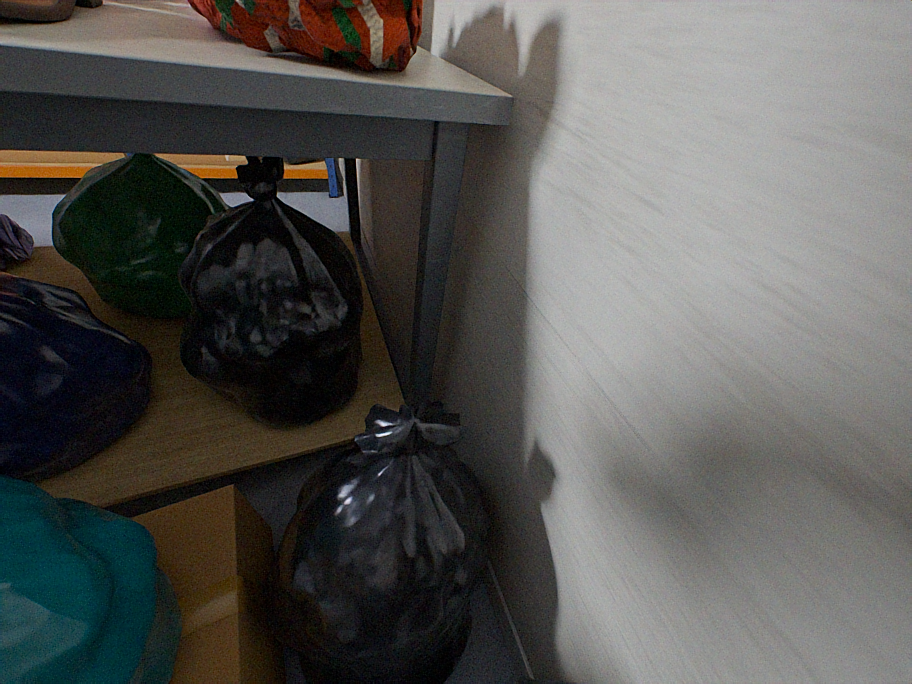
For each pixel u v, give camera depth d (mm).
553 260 364
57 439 558
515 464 531
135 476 639
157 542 518
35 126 269
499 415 555
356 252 1337
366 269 1241
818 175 167
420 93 315
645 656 335
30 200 1551
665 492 281
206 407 756
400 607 388
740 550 233
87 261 780
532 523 511
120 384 623
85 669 291
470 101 336
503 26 375
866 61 147
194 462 672
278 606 474
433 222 452
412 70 368
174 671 428
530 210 386
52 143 279
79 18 305
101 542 355
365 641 394
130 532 380
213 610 472
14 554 278
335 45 282
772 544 214
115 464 649
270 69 270
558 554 456
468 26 442
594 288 316
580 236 321
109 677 305
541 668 570
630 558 332
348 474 412
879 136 148
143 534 389
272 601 488
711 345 227
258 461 691
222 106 301
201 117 301
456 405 754
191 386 787
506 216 435
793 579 206
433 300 555
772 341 196
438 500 394
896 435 158
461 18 455
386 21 277
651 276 260
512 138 395
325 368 685
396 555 364
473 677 656
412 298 958
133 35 286
